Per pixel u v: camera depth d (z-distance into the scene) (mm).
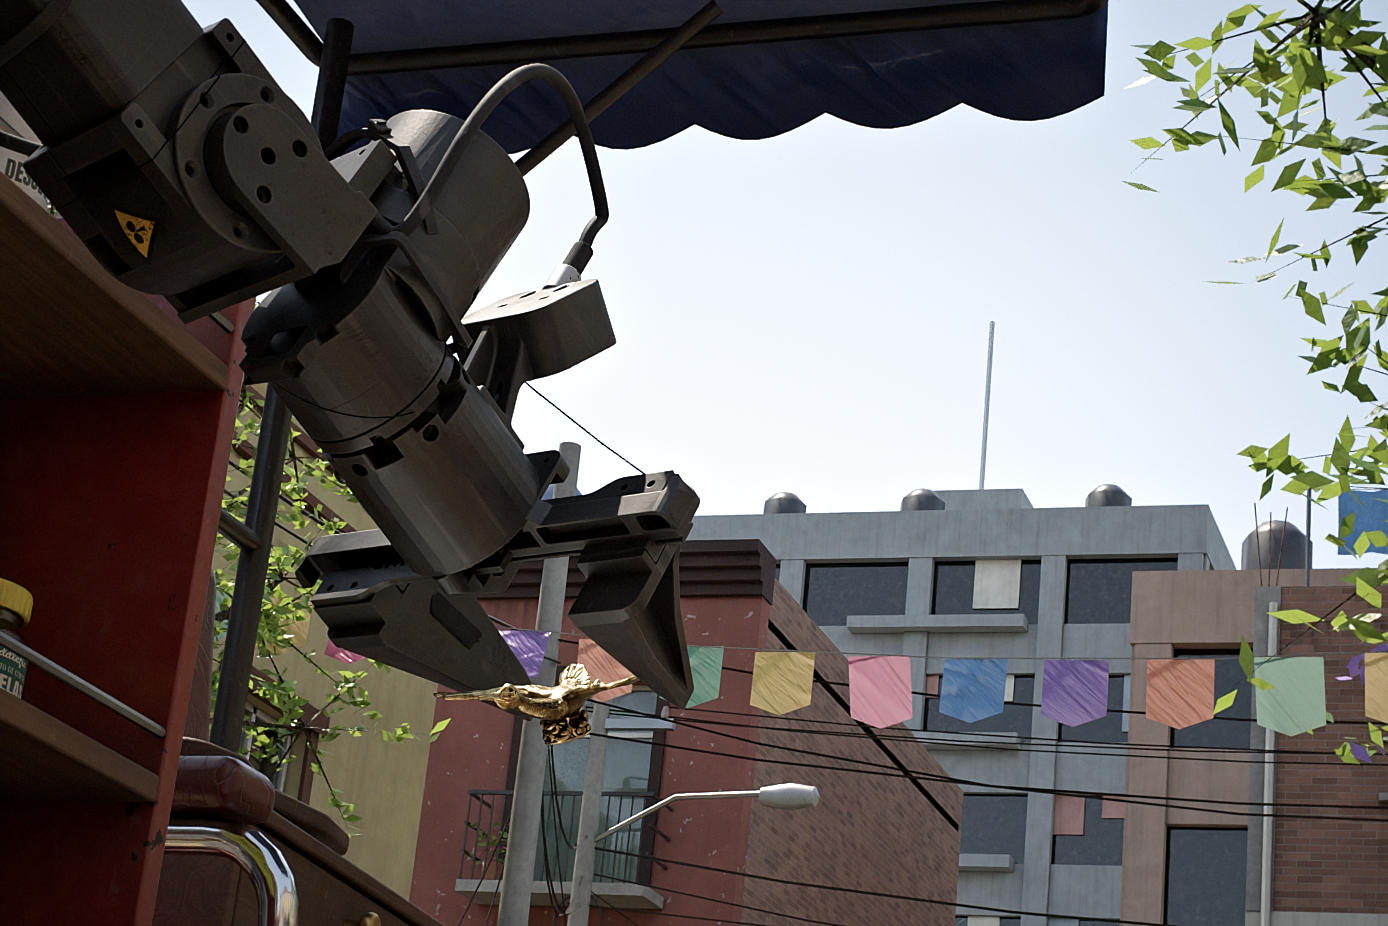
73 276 1339
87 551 1450
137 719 1371
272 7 2645
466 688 1051
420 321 951
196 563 1427
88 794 1378
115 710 1354
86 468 1470
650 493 961
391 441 960
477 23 2684
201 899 1710
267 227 901
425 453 954
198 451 1451
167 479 1451
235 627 2455
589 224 1078
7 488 1481
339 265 959
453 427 957
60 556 1455
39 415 1492
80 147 898
